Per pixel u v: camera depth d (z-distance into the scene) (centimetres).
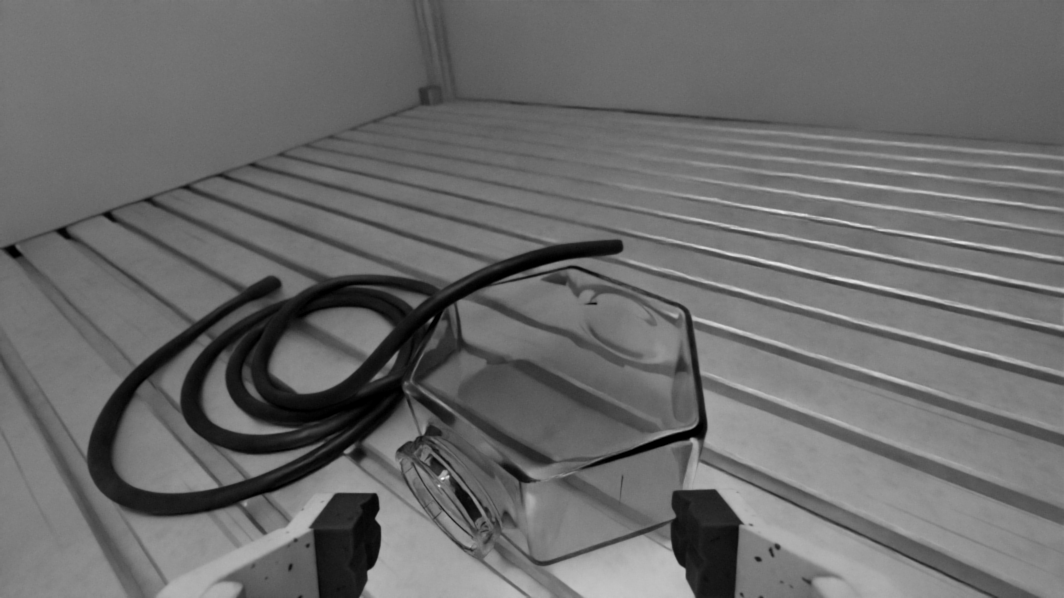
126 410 23.9
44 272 38.2
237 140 56.6
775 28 48.4
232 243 39.5
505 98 73.4
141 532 18.2
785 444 18.8
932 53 42.5
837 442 18.7
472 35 70.9
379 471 20.9
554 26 62.4
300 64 59.9
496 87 73.3
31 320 32.1
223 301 31.9
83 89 44.5
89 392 25.4
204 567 8.2
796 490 17.5
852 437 19.4
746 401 21.7
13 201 43.0
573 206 39.4
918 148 43.0
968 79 42.0
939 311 24.5
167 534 18.1
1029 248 28.4
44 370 27.3
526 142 56.2
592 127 58.7
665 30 54.7
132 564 18.4
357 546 9.8
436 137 60.7
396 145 59.3
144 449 21.7
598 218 37.1
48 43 41.7
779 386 21.3
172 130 51.1
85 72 44.2
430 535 17.1
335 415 21.4
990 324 23.4
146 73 47.8
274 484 18.9
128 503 18.6
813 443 18.8
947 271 27.7
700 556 9.8
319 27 60.4
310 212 43.6
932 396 20.5
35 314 32.8
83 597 16.4
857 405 20.1
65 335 30.2
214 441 21.0
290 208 44.9
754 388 21.4
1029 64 39.4
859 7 43.8
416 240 38.5
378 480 19.3
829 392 20.8
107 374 26.5
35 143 43.0
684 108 58.1
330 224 40.9
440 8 71.2
